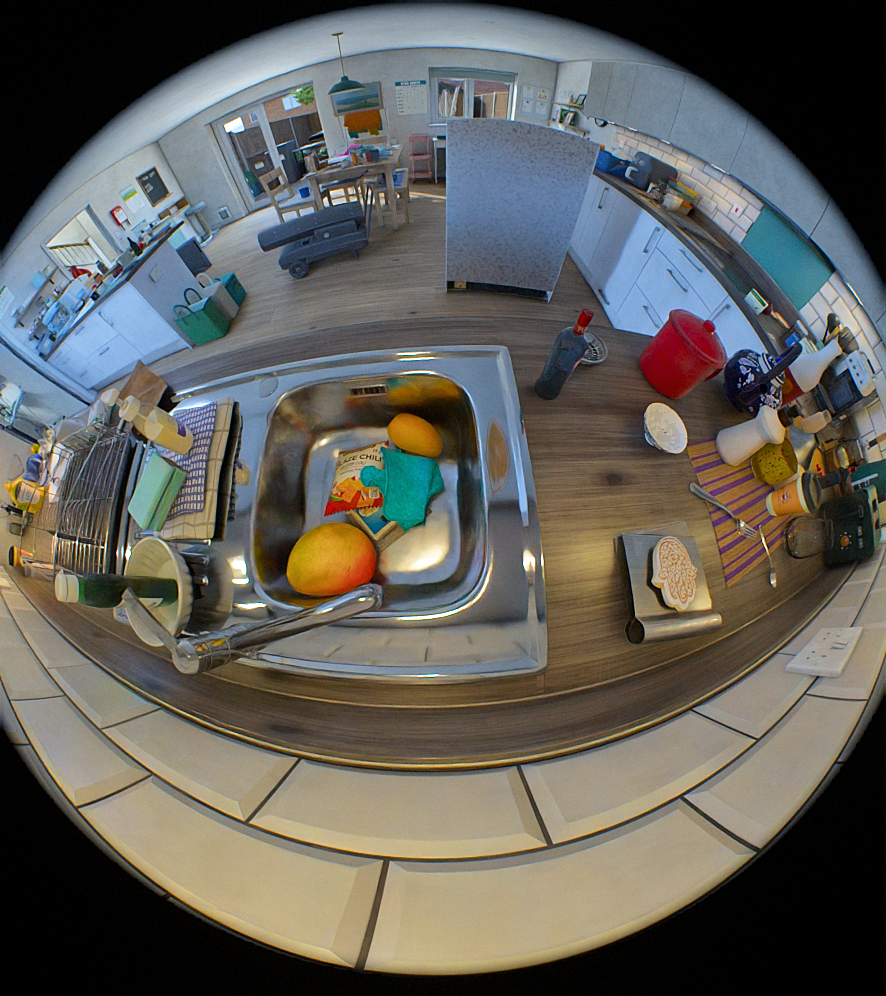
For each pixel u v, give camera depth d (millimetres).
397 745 194
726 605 282
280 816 90
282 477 441
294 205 1670
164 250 1048
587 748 169
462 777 155
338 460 503
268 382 409
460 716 248
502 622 304
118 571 317
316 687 281
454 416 483
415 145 2131
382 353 407
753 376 296
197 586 325
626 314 1349
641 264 1060
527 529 329
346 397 453
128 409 221
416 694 279
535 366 401
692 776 79
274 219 2469
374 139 1679
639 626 262
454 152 740
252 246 2212
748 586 285
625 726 172
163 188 1325
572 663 282
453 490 507
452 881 52
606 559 317
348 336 429
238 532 349
